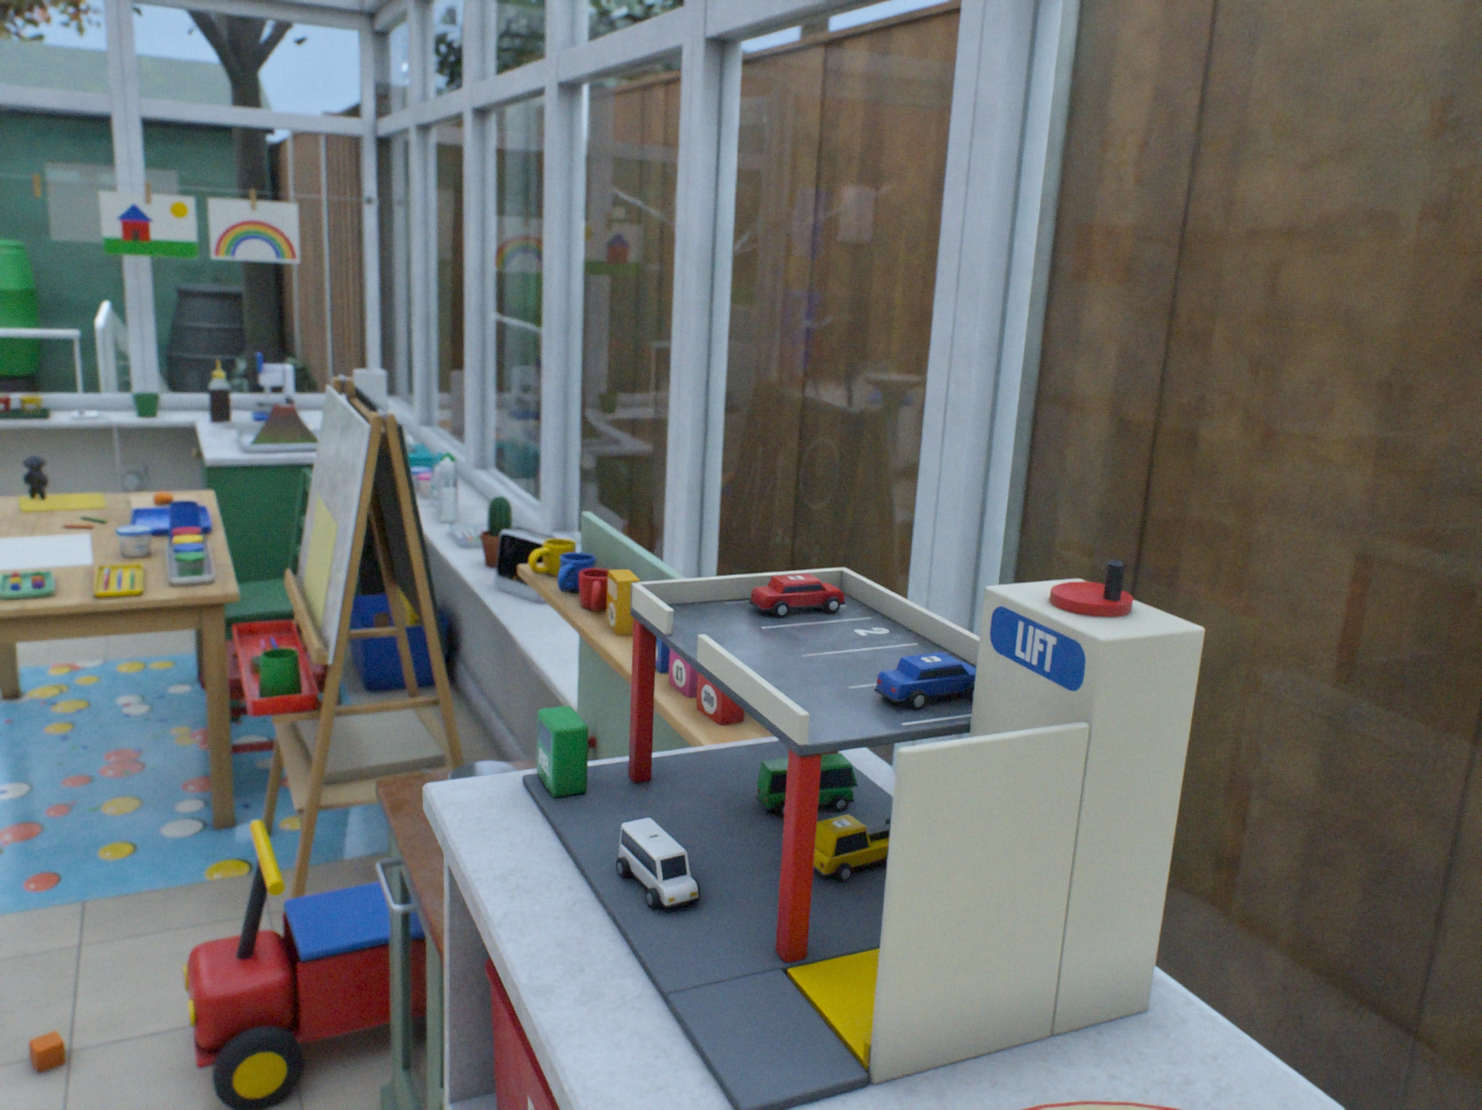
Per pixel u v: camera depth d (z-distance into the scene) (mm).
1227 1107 690
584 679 1861
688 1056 706
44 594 2555
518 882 883
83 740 3226
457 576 2784
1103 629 698
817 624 987
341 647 2234
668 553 2256
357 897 2107
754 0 1822
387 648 3629
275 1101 1943
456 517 3277
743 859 916
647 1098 670
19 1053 2040
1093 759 700
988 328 1379
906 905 667
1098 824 714
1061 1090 695
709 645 863
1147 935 755
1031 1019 730
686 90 2062
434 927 1442
